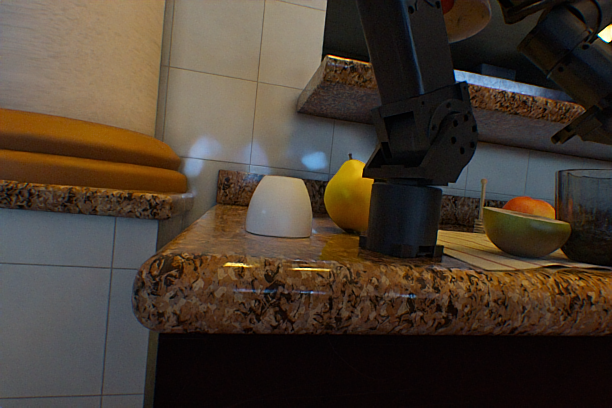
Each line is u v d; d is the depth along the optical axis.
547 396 0.297
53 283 0.530
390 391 0.263
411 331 0.242
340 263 0.238
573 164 1.092
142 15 0.683
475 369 0.279
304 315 0.219
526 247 0.338
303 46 0.880
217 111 0.843
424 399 0.270
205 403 0.232
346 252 0.282
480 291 0.249
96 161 0.583
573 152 1.037
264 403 0.242
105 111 0.638
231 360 0.235
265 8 0.854
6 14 0.566
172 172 0.724
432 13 0.281
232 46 0.842
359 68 0.608
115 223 0.544
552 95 4.206
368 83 0.626
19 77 0.572
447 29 1.177
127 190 0.566
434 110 0.287
